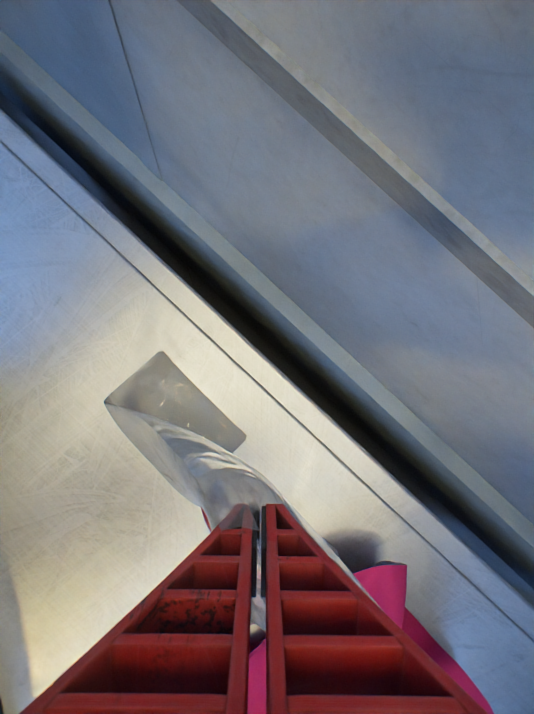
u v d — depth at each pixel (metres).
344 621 0.090
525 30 0.130
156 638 0.078
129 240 0.440
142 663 0.078
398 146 0.201
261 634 0.367
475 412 0.363
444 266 0.243
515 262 0.204
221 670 0.078
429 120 0.178
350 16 0.168
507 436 0.354
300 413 0.434
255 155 0.300
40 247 0.431
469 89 0.156
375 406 0.489
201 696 0.067
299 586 0.102
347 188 0.252
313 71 0.204
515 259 0.203
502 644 0.421
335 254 0.327
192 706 0.066
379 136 0.205
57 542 0.408
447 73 0.158
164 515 0.415
